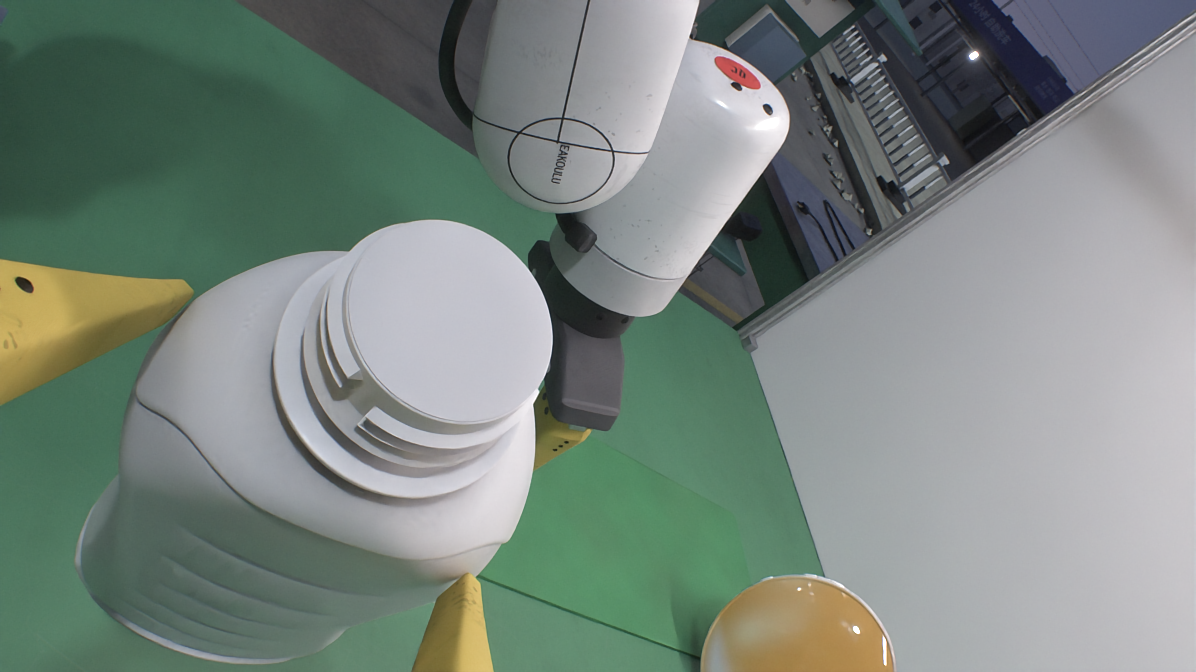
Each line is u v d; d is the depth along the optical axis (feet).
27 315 0.375
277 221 2.544
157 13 2.637
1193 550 2.923
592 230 1.522
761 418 4.378
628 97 1.140
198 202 2.342
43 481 1.614
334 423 0.461
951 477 3.692
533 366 0.470
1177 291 3.302
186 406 0.512
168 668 1.599
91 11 2.415
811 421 4.310
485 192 3.571
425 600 0.674
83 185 2.071
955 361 3.891
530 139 1.175
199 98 2.574
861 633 2.601
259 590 0.696
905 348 4.099
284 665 1.788
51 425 1.688
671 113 1.367
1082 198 3.741
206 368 0.515
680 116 1.360
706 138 1.360
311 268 0.550
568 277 1.580
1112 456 3.251
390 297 0.444
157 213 2.209
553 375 1.630
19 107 2.042
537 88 1.127
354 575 0.591
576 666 2.438
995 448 3.603
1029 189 3.946
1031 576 3.294
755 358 4.712
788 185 7.478
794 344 4.567
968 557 3.502
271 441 0.491
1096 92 3.808
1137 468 3.168
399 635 2.055
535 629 2.403
